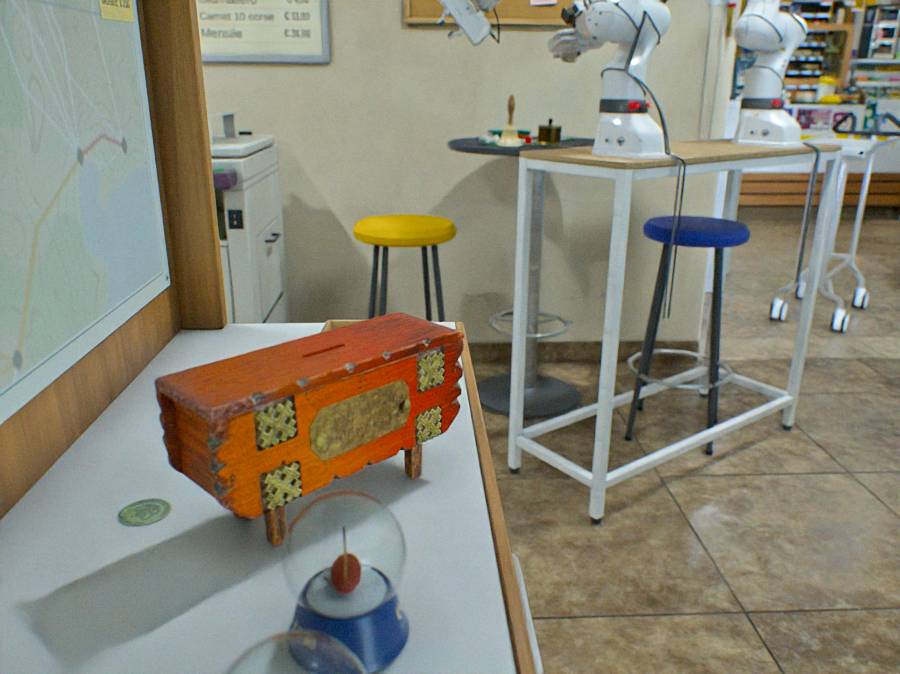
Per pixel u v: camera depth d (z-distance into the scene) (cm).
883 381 306.3
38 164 59.7
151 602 46.0
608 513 210.4
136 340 81.1
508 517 208.1
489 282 311.9
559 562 188.6
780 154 210.3
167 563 49.7
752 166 203.7
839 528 204.0
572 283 313.8
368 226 227.1
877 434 259.5
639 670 153.9
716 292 231.6
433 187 297.6
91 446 65.6
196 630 43.7
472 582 48.0
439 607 45.7
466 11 224.2
